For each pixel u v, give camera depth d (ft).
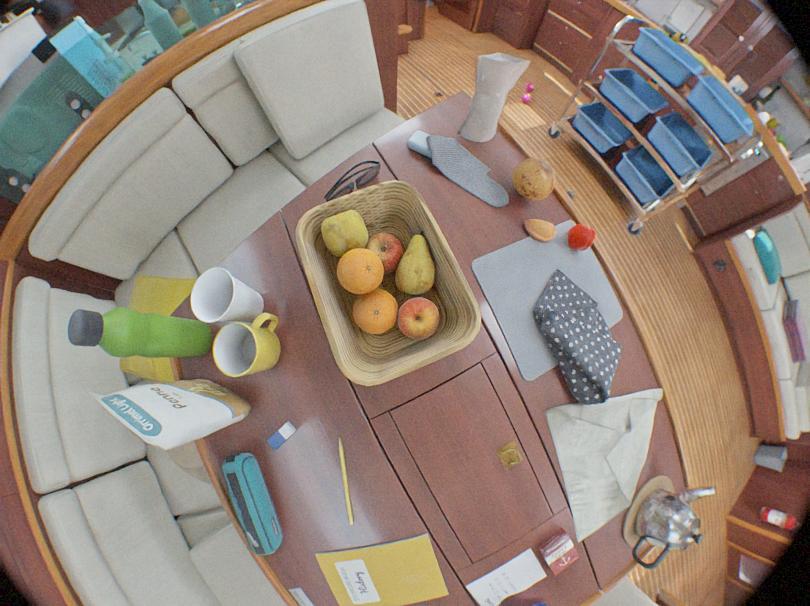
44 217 1.139
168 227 2.411
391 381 1.263
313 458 1.161
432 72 5.324
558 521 0.996
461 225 1.485
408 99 4.988
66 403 1.191
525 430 1.167
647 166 3.754
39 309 1.177
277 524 1.011
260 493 1.012
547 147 4.588
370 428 1.203
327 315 1.083
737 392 2.899
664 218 4.137
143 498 1.445
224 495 1.065
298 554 0.995
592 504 1.000
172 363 1.260
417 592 0.902
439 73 5.311
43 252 1.210
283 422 1.213
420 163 1.617
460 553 0.984
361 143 2.806
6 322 0.890
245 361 1.251
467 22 5.916
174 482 1.806
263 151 2.865
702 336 3.370
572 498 1.028
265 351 1.101
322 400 1.243
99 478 1.187
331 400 1.242
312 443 1.183
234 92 1.878
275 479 1.126
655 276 3.768
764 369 2.250
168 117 1.552
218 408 0.972
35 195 1.027
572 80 5.340
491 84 1.205
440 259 1.201
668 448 1.040
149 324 0.890
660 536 0.680
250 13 1.461
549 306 1.308
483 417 1.198
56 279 1.591
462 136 1.687
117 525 1.034
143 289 2.098
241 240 2.499
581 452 1.104
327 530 1.045
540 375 1.232
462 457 1.146
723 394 2.955
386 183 1.231
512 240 1.456
